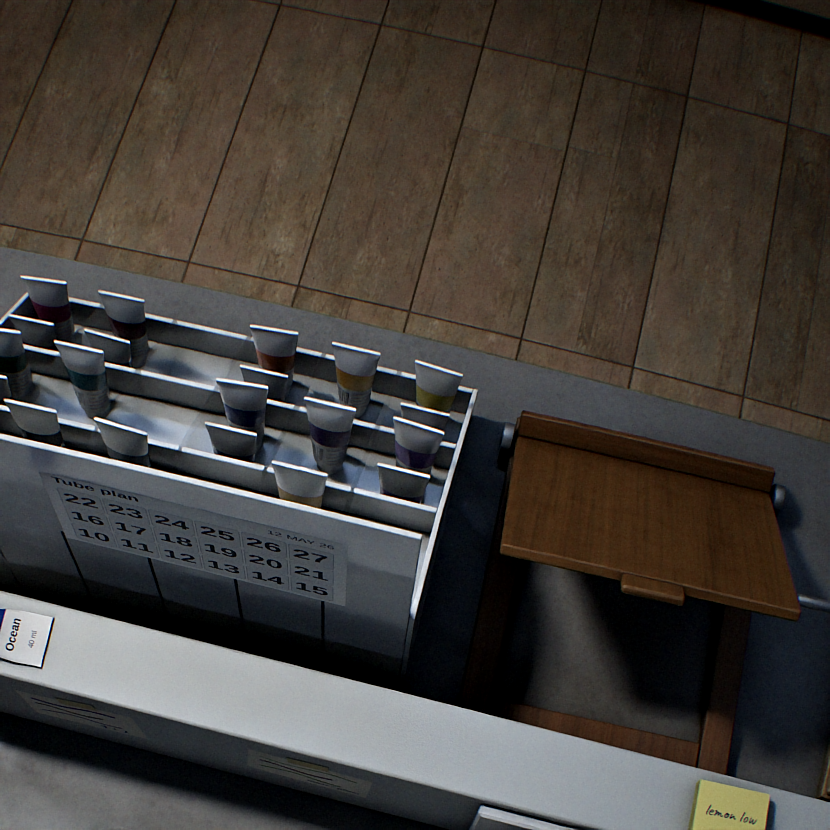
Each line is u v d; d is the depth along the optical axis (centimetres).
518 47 246.2
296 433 124.2
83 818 123.9
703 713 124.8
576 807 109.9
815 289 234.4
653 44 246.4
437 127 242.3
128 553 112.5
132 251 237.3
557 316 233.4
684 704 125.5
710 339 232.3
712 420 131.7
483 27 247.4
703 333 232.6
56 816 124.0
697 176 239.7
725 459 126.5
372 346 133.7
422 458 116.2
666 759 122.9
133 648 113.2
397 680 125.2
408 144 241.5
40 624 113.5
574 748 110.9
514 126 242.2
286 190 239.6
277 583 110.1
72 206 239.5
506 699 125.8
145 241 237.7
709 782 109.0
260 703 112.1
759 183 239.3
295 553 103.2
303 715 111.8
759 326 232.8
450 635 127.2
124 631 113.6
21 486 104.7
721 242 236.6
